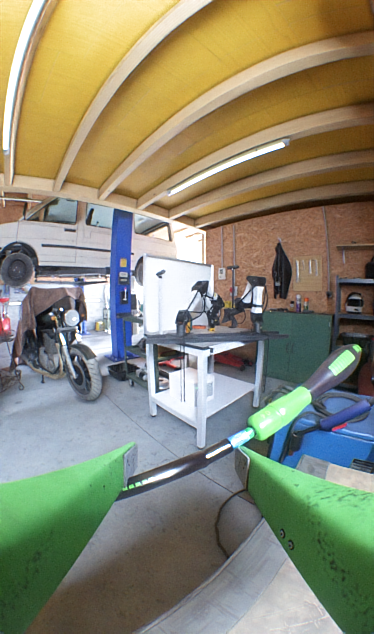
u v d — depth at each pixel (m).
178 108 1.020
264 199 2.512
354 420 0.450
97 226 3.714
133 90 0.793
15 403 1.512
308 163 1.493
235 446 0.104
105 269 3.399
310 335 2.173
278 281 2.703
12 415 1.304
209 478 0.978
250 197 2.551
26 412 1.415
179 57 0.546
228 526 0.638
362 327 2.015
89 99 0.786
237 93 0.752
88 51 0.381
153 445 1.279
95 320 6.719
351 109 0.663
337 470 0.132
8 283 2.544
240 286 3.295
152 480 0.081
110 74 0.604
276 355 2.507
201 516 0.706
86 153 1.427
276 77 0.567
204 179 2.145
